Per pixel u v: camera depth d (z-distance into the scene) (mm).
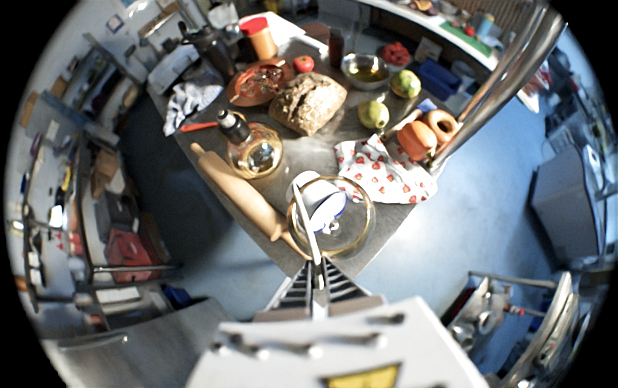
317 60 493
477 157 1240
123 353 285
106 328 384
